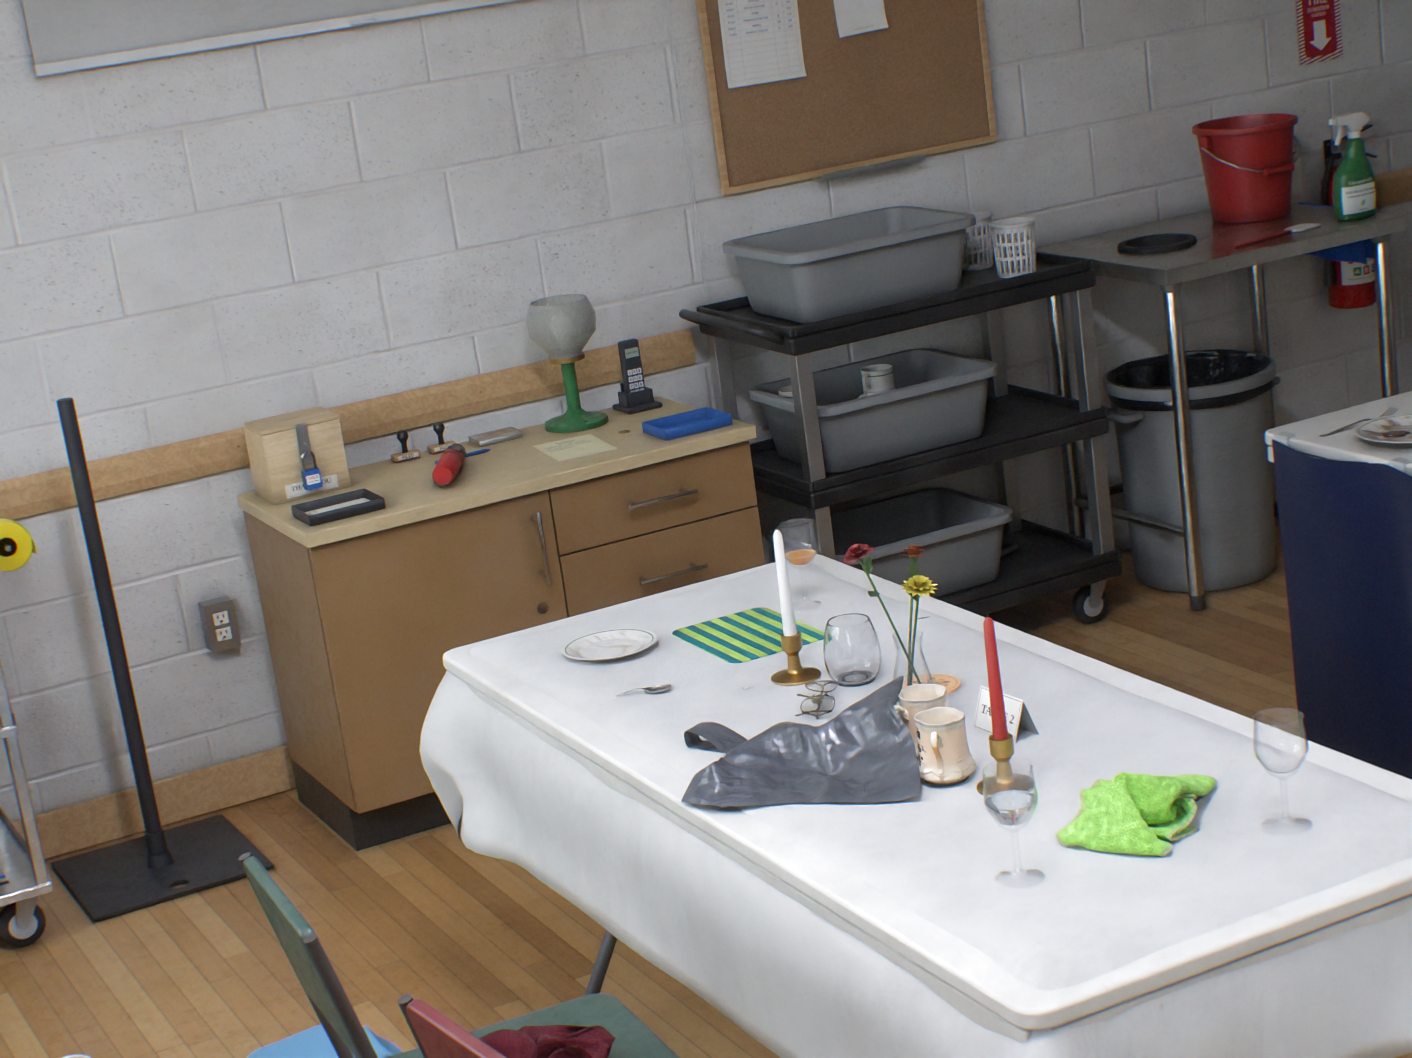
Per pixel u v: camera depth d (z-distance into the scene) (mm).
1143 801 3222
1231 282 6959
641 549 5640
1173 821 3252
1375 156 7005
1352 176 6394
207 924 5253
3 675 5086
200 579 5793
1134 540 6626
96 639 5710
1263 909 2988
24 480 5559
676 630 4336
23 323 5506
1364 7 6989
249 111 5643
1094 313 6773
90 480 5616
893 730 3564
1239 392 6349
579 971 4797
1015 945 2956
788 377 6388
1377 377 7257
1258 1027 2939
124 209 5558
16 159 5435
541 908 5108
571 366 5880
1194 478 6290
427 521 5396
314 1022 4732
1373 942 3016
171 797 5844
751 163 6216
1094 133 6666
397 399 5909
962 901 3103
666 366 6211
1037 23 6524
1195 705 3674
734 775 3549
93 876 5568
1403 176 7137
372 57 5747
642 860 3708
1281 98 6919
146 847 5698
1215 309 6952
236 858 5561
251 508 5597
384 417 5900
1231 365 6669
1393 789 3285
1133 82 6691
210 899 5383
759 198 6257
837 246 5854
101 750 5763
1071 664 3916
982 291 5994
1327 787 3297
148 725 5802
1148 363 6701
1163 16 6695
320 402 5844
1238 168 6532
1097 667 3887
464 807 4313
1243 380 6346
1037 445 6148
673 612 4437
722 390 6217
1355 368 7215
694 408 5938
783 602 3981
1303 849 3127
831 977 3210
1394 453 4841
